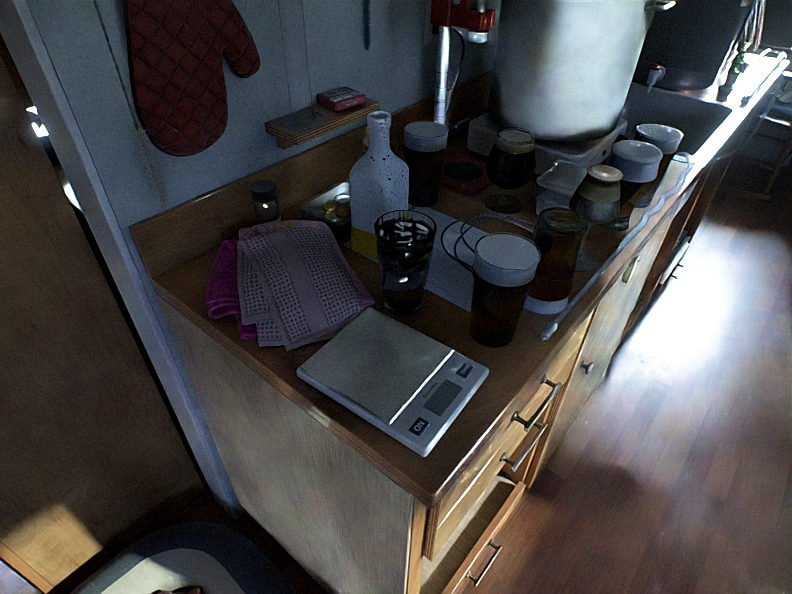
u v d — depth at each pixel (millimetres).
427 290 825
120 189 739
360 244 883
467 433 619
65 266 866
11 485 967
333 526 871
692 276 2269
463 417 637
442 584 1164
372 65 1032
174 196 812
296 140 851
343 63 969
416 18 1073
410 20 1061
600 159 1139
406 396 629
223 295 762
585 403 1603
